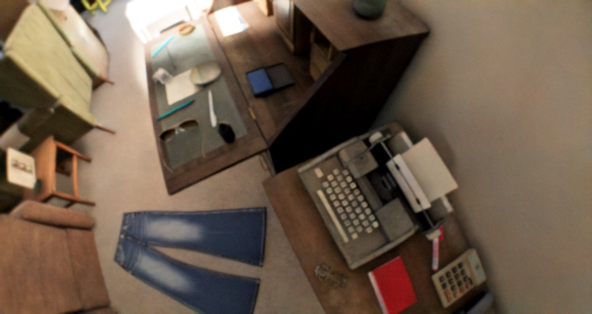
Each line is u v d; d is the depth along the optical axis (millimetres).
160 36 783
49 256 728
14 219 570
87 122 1184
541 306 320
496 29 264
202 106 653
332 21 383
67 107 984
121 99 1583
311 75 690
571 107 194
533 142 288
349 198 528
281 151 676
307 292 1158
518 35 231
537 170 295
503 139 355
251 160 1402
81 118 1123
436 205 487
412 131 651
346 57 388
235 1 811
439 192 479
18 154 809
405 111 640
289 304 1136
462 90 409
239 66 704
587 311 196
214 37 760
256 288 1158
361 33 373
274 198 590
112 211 1280
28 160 886
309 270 532
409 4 414
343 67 415
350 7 403
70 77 1072
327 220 536
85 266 971
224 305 1123
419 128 613
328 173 581
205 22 797
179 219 1275
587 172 193
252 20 791
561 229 261
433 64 452
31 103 768
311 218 574
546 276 306
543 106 244
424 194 504
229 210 1298
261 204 1315
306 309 1127
